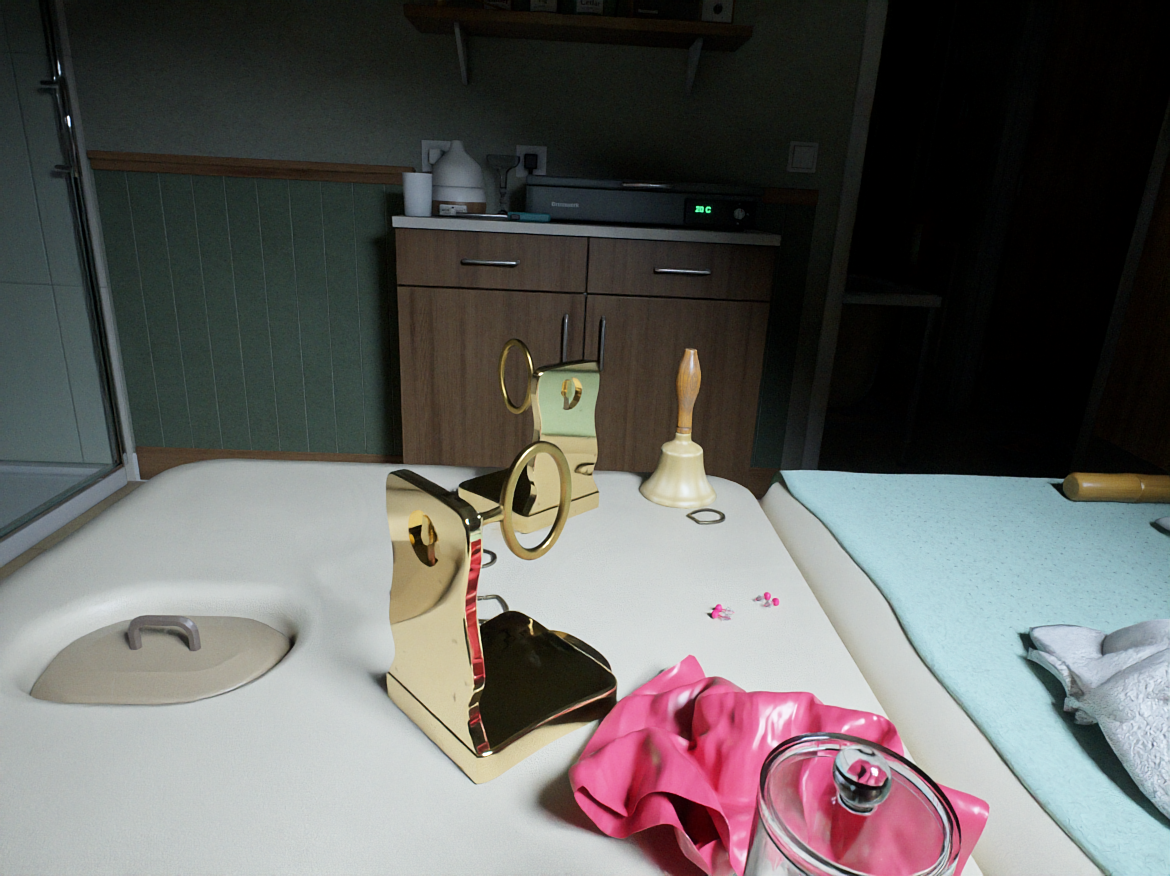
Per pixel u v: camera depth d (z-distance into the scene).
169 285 2.087
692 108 1.991
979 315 3.378
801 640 0.534
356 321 2.136
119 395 2.174
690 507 0.749
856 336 2.652
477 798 0.382
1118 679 0.433
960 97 3.512
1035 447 2.907
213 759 0.398
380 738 0.419
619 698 0.463
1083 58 3.012
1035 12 3.002
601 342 1.815
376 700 0.450
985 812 0.313
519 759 0.404
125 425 2.203
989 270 3.315
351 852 0.347
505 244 1.768
